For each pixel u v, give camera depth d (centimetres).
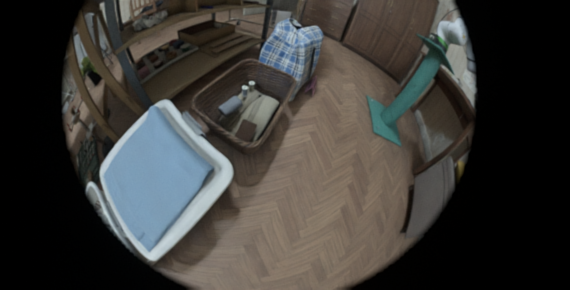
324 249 15.5
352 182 37.5
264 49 55.5
